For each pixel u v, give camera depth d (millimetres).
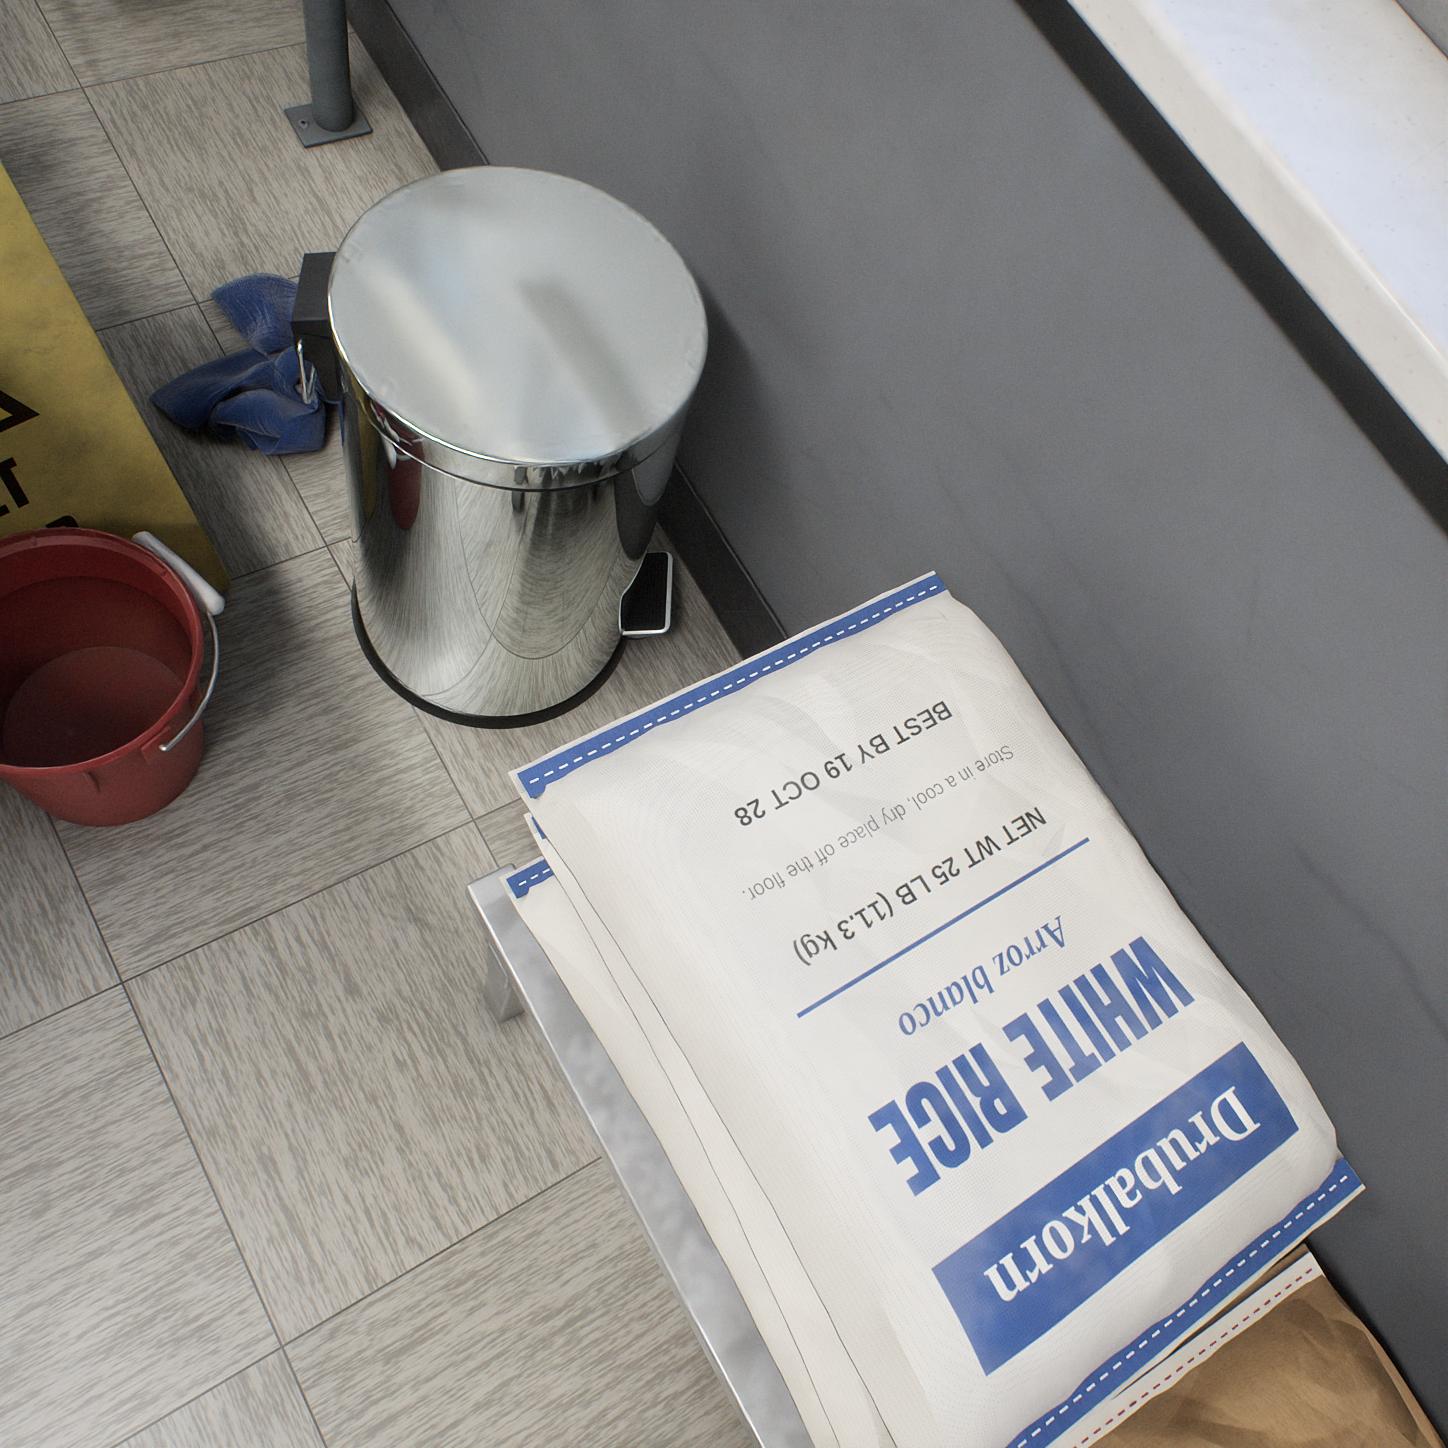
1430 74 557
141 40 1410
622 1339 1002
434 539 913
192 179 1351
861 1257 602
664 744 693
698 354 879
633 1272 1022
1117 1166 635
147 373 1248
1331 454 608
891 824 682
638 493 914
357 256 848
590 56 1053
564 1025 890
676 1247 848
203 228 1330
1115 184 652
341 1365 954
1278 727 706
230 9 1456
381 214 867
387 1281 983
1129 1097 650
